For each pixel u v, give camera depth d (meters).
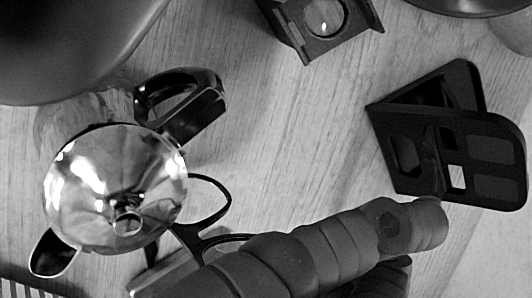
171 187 0.208
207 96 0.196
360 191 0.377
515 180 0.289
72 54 0.130
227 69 0.281
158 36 0.254
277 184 0.349
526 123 0.376
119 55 0.128
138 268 0.358
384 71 0.311
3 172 0.276
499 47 0.319
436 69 0.317
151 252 0.347
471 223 0.446
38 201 0.298
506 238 0.420
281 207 0.363
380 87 0.319
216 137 0.310
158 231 0.222
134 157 0.191
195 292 0.109
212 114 0.202
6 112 0.253
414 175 0.353
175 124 0.200
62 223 0.202
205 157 0.317
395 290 0.137
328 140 0.337
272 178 0.344
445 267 0.476
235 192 0.342
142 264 0.357
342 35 0.240
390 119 0.315
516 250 0.409
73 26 0.137
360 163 0.359
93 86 0.131
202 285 0.110
